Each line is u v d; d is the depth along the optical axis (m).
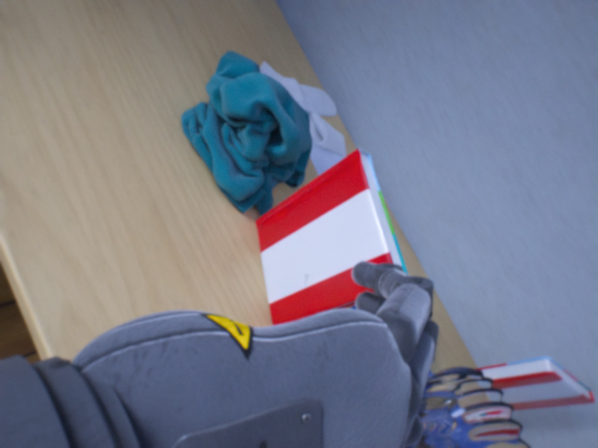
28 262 0.325
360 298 0.213
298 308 0.446
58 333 0.318
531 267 0.753
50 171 0.373
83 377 0.078
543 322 0.762
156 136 0.486
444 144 0.804
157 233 0.425
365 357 0.109
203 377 0.086
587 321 0.715
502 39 0.699
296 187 0.636
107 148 0.429
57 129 0.397
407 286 0.157
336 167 0.436
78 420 0.069
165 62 0.561
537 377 0.574
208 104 0.532
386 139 0.882
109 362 0.083
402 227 0.906
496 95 0.725
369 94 0.883
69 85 0.430
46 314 0.318
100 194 0.398
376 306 0.204
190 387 0.084
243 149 0.499
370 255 0.378
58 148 0.389
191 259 0.441
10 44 0.402
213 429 0.084
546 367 0.568
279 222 0.497
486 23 0.709
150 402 0.081
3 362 0.077
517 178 0.734
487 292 0.817
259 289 0.493
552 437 0.800
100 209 0.391
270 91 0.462
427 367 0.147
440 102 0.790
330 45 0.917
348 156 0.424
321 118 0.823
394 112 0.856
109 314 0.352
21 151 0.362
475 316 0.845
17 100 0.381
